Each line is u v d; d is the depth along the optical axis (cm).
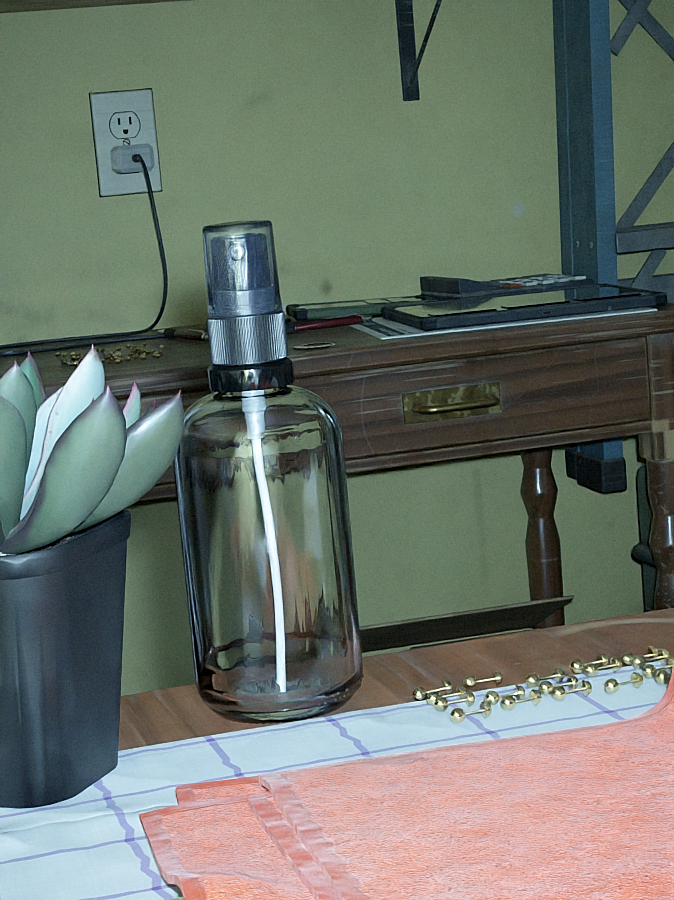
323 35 231.2
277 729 66.6
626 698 66.7
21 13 221.4
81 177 225.5
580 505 247.5
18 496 59.6
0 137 222.5
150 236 228.5
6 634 58.9
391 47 233.6
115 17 224.3
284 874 51.9
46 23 222.3
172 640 235.2
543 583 239.5
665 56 243.3
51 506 58.3
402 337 194.6
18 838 57.6
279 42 229.9
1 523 60.2
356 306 218.9
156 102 226.8
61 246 225.8
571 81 233.5
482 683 70.2
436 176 237.1
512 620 230.9
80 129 224.8
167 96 227.1
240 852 53.9
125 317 228.9
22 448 58.5
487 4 236.2
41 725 59.8
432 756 59.1
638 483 229.3
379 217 235.8
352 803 55.7
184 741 66.2
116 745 63.5
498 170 239.1
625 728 60.3
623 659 70.6
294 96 231.1
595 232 230.6
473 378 194.9
